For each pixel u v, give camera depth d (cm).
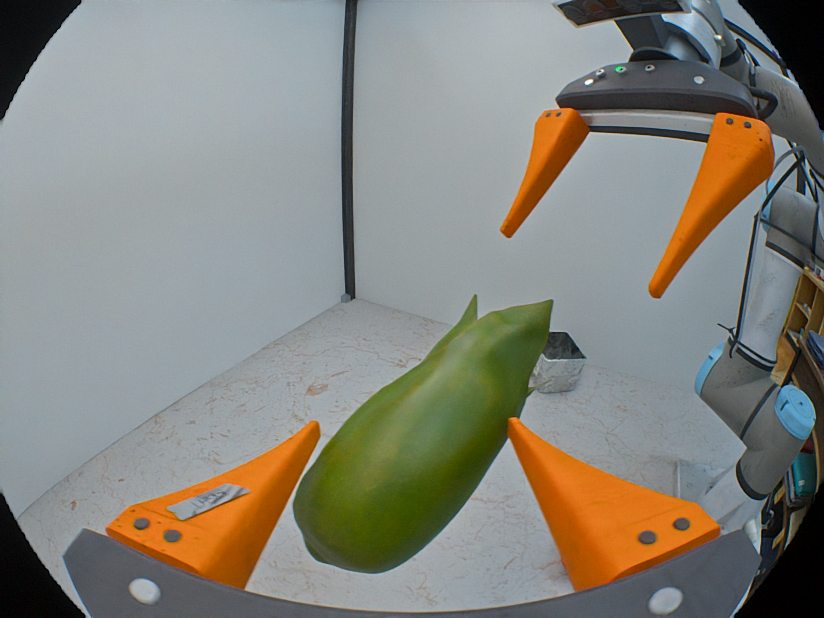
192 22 34.5
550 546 33.6
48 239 27.6
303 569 30.8
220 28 39.5
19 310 24.4
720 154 9.1
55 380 31.1
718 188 9.1
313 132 67.0
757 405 25.9
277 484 9.1
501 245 68.7
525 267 67.9
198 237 51.3
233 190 54.9
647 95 12.9
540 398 59.0
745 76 12.6
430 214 73.8
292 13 49.9
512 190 63.3
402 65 62.9
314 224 75.6
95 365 37.9
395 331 78.8
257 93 51.9
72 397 34.0
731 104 8.6
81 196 31.0
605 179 53.7
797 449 17.6
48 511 23.1
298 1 49.5
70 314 33.1
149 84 34.0
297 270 74.7
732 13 62.2
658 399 56.5
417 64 61.4
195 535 5.5
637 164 49.6
